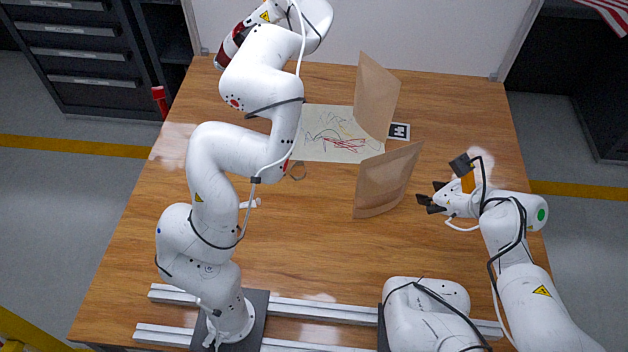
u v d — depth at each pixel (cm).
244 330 105.5
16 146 251.8
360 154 149.3
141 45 219.2
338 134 154.9
